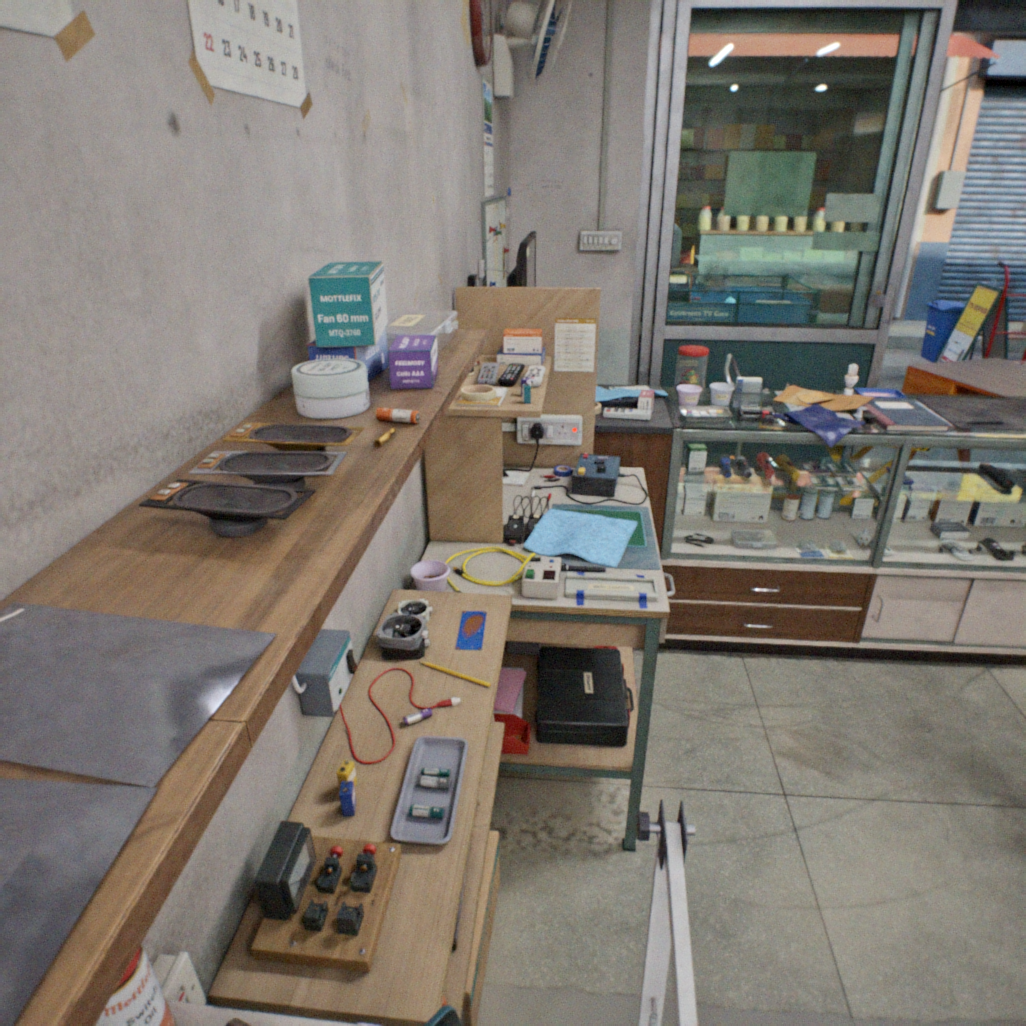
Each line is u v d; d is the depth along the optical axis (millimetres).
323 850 907
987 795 2052
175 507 535
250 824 866
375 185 1282
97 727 348
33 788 317
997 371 3560
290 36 883
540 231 3537
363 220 1222
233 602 463
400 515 1571
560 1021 1515
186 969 663
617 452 2344
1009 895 1759
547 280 3640
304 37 930
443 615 1430
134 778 323
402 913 850
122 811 305
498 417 1676
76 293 529
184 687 368
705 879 1827
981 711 2378
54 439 514
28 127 472
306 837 846
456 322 2178
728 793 2083
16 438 477
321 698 1004
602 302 3662
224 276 754
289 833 846
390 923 839
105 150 552
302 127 940
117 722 350
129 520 574
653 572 1691
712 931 1697
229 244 761
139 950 501
